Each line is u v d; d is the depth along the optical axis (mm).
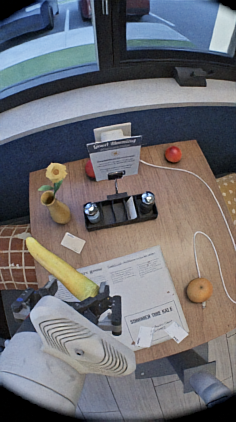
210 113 581
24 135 490
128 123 562
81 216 580
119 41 425
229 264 519
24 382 70
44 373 85
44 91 518
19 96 498
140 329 449
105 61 478
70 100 523
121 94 530
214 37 424
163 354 419
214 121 624
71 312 116
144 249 543
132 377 917
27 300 213
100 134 574
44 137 525
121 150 377
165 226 569
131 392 858
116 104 510
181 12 340
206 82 555
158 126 605
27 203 845
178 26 390
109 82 558
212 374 464
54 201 456
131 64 508
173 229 565
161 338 439
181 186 621
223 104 545
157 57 501
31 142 525
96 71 506
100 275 512
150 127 602
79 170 644
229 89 574
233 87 584
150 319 463
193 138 701
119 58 483
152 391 859
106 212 581
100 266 523
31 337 115
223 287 492
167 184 623
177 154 616
